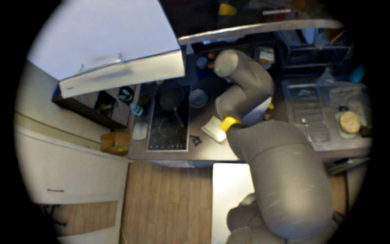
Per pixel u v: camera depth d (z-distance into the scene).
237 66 0.386
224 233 0.792
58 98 1.513
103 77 0.572
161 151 1.042
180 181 1.834
